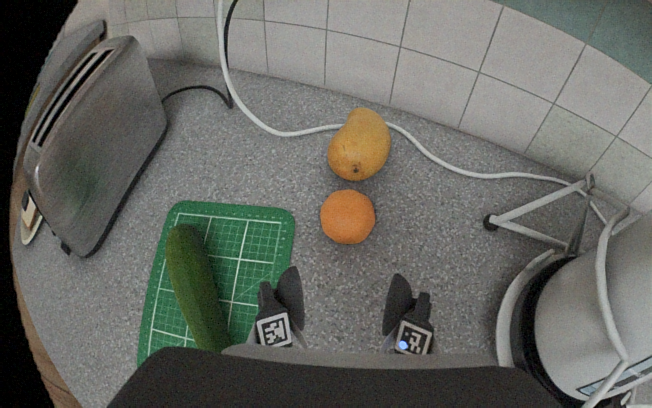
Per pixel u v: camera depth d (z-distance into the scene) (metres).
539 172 0.500
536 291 0.346
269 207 0.399
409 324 0.182
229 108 0.454
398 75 0.466
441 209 0.438
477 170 0.480
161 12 0.424
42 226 0.302
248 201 0.401
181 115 0.457
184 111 0.462
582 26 0.311
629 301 0.197
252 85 0.507
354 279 0.375
